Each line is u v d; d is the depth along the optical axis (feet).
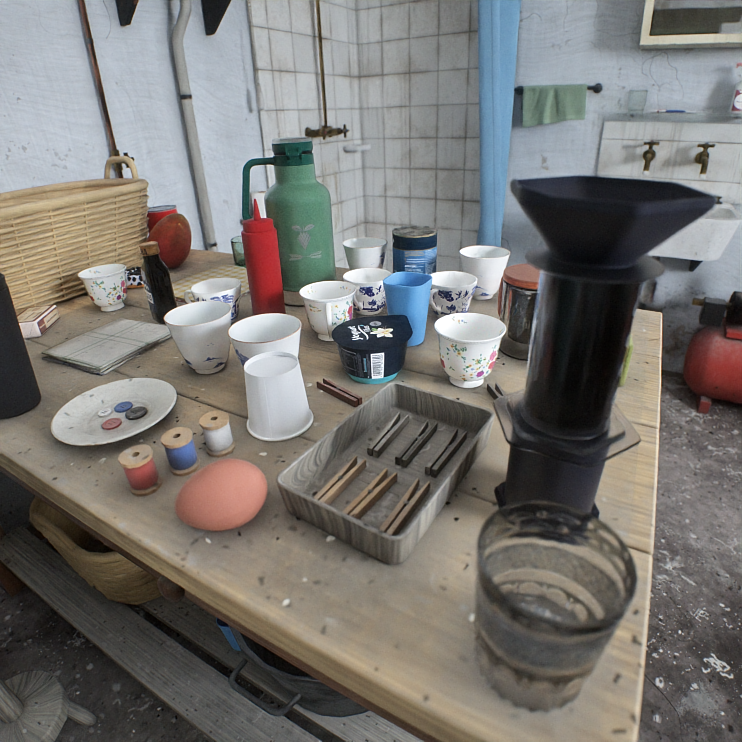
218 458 1.618
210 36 5.189
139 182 3.401
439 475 1.477
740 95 5.273
